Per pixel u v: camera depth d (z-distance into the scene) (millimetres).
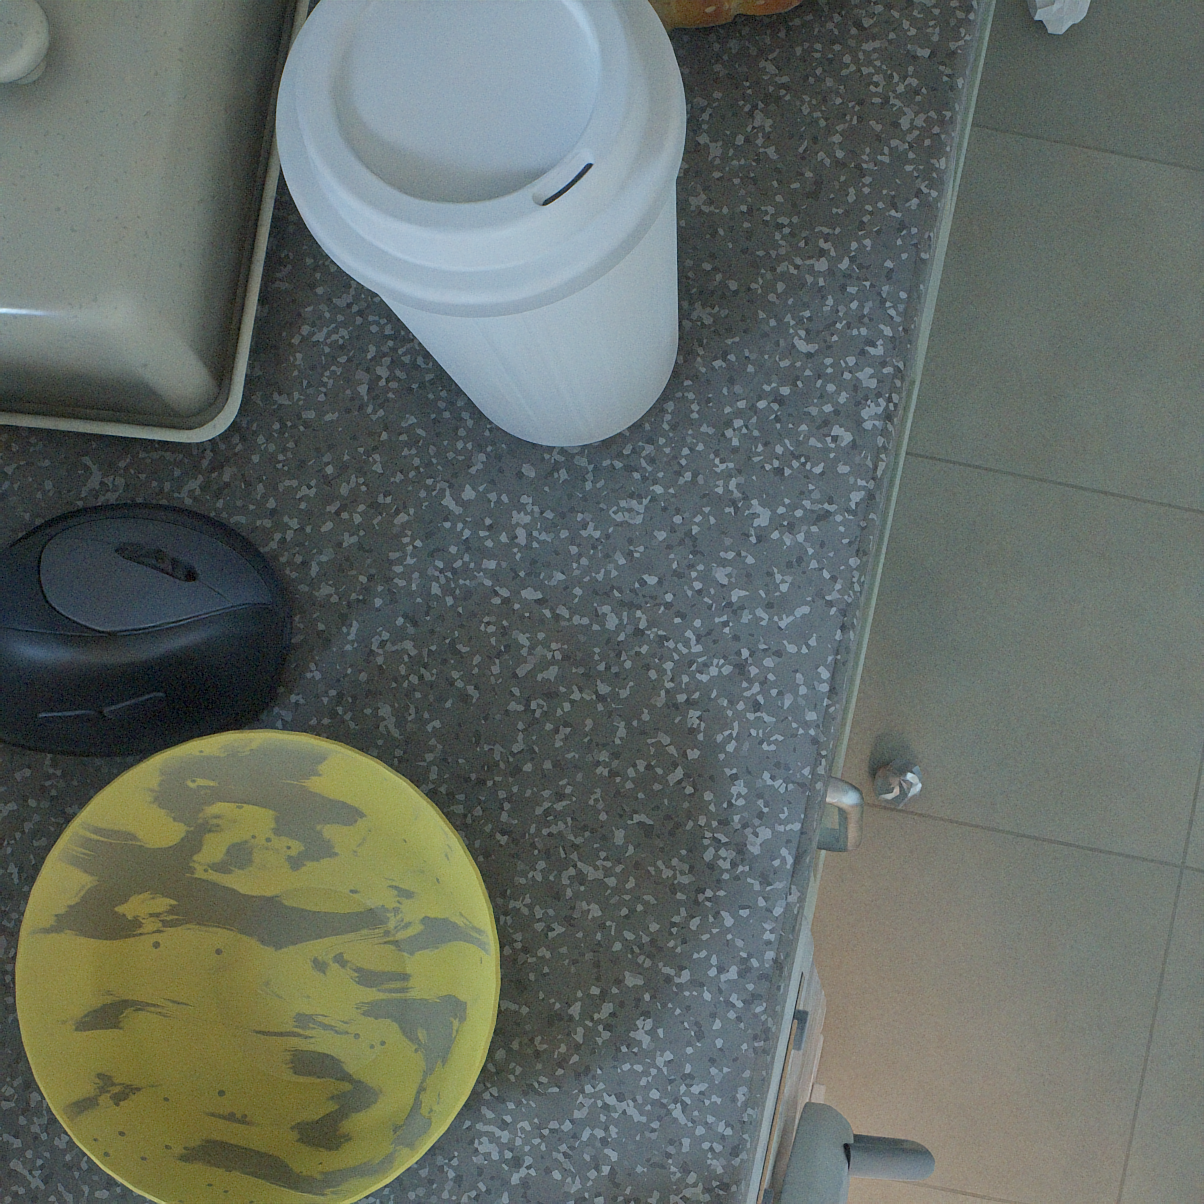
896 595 1404
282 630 474
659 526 486
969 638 1403
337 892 476
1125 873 1395
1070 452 1408
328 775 443
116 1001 455
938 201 492
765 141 490
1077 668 1402
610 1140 480
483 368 419
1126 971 1392
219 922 473
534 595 486
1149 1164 1387
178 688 447
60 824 484
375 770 433
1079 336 1412
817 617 485
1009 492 1407
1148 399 1410
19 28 412
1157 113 1419
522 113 361
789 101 491
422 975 471
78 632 419
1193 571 1404
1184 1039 1390
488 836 483
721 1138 480
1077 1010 1391
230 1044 474
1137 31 1422
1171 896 1395
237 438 488
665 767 484
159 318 442
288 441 487
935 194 491
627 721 484
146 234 430
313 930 475
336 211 365
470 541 486
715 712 484
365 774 436
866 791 1398
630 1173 480
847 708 1185
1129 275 1414
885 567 1405
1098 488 1407
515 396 440
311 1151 456
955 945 1394
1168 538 1405
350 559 486
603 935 482
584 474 487
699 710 484
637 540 486
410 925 471
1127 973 1392
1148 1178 1386
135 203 428
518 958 482
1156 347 1411
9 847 483
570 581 486
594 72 361
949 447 1408
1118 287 1413
